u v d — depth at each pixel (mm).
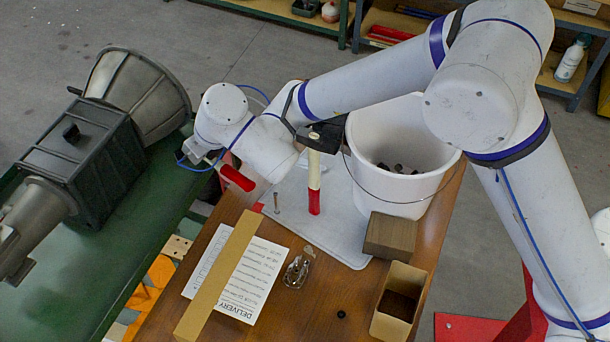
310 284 1270
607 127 2583
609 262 962
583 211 845
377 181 1201
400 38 2769
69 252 1299
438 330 1957
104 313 1204
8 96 2722
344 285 1268
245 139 1142
